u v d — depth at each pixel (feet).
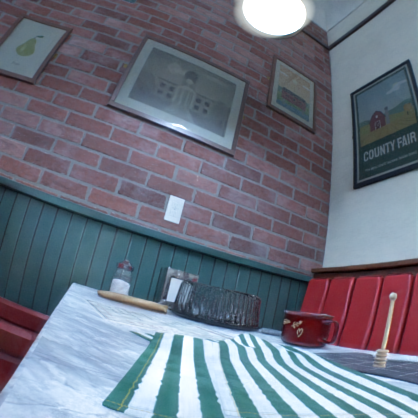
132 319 1.504
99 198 3.779
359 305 3.528
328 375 0.839
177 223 4.175
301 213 5.236
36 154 3.483
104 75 4.111
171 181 4.277
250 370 0.825
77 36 4.011
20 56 3.466
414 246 3.504
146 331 1.241
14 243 3.125
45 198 3.352
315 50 6.754
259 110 5.307
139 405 0.377
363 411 0.436
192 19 5.114
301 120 5.684
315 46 6.802
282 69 5.809
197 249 4.120
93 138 3.882
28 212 3.283
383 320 3.025
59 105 3.733
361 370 0.937
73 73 3.889
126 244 3.786
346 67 6.181
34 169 3.446
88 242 3.572
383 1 5.151
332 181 5.748
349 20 6.380
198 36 5.073
